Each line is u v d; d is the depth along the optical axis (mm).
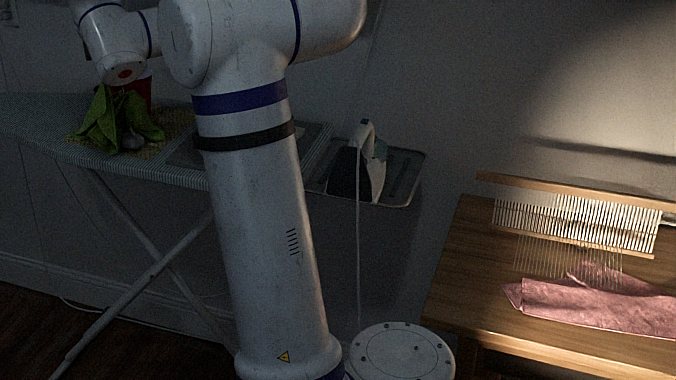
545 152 1861
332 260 2283
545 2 1710
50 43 2380
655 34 1643
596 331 1520
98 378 2519
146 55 1588
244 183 1034
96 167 1930
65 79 2419
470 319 1572
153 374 2518
